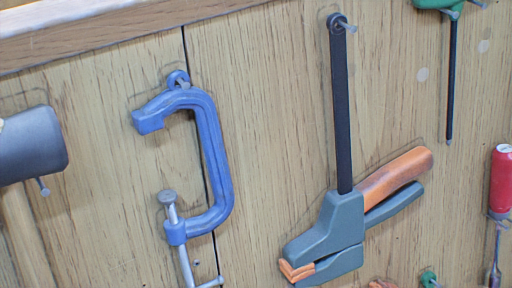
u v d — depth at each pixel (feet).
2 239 1.845
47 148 1.621
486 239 2.766
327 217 2.257
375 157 2.318
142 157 1.932
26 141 1.607
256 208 2.183
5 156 1.593
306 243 2.261
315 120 2.145
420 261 2.639
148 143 1.923
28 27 1.639
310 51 2.035
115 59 1.783
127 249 2.033
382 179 2.281
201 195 2.071
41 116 1.634
